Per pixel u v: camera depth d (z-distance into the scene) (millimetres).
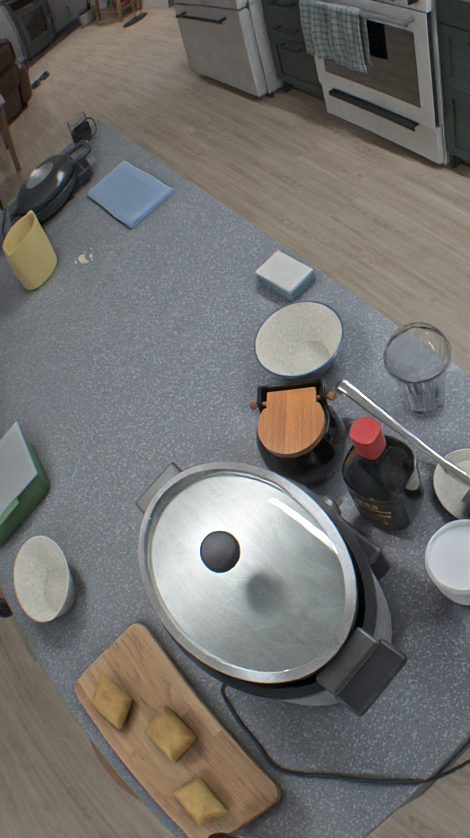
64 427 1006
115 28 4459
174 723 695
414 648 811
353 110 2758
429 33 2105
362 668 658
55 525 904
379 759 730
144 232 1263
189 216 1277
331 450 891
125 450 979
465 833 1381
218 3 2583
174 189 1327
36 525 902
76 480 950
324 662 593
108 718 685
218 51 2950
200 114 3106
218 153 2874
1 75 3195
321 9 2224
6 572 847
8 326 1153
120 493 937
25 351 1108
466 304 2289
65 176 1291
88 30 4818
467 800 1437
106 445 985
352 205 2594
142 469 960
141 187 1340
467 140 2474
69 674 762
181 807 648
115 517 915
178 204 1303
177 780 675
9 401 1043
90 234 1282
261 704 767
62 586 837
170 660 780
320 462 884
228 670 585
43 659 768
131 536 898
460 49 2114
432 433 981
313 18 2285
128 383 1051
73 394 1044
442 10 2002
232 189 2707
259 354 992
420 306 2291
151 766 681
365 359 1057
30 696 1482
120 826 1256
